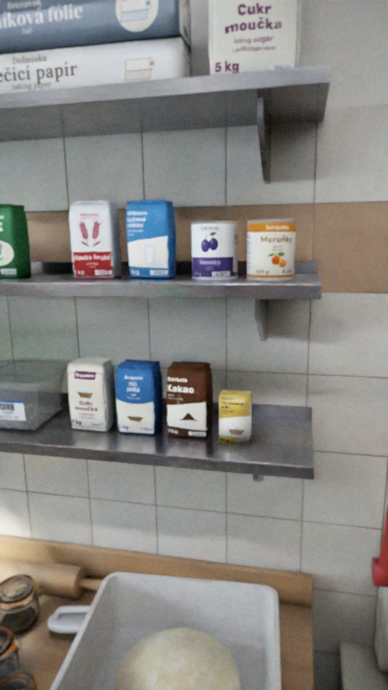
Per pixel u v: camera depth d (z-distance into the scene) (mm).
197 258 980
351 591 1268
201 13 1044
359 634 1291
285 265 938
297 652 1131
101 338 1261
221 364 1207
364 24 984
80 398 1105
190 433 1068
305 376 1168
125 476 1338
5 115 950
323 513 1237
